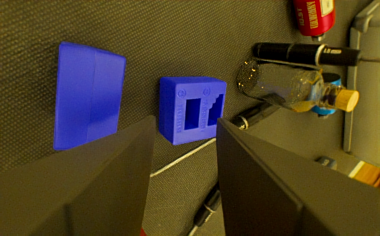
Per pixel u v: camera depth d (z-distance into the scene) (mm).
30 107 128
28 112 128
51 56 125
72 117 97
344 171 535
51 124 137
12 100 122
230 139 75
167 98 159
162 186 208
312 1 201
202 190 245
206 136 180
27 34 116
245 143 63
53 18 120
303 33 234
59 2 119
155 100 173
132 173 64
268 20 214
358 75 335
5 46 113
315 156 398
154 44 157
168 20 157
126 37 145
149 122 86
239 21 194
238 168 65
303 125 331
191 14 166
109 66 98
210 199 244
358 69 330
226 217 78
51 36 122
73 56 90
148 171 87
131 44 148
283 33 233
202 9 170
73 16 125
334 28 288
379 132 368
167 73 171
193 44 175
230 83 214
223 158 84
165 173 205
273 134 291
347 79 352
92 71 95
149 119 90
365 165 3651
